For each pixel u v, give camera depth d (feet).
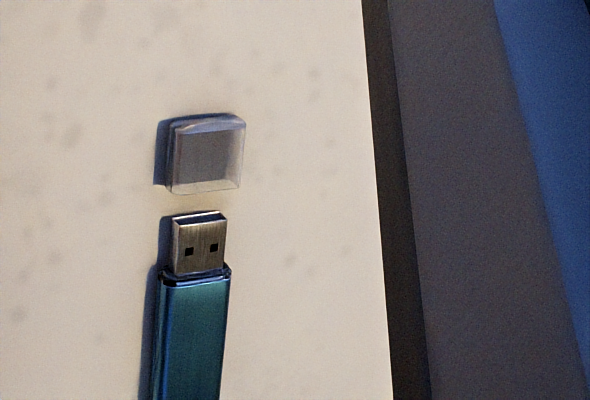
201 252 1.130
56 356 1.130
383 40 0.170
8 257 1.075
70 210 1.084
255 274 1.189
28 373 1.124
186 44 1.075
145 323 1.157
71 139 1.061
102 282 1.123
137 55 1.059
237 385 1.226
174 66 1.077
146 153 1.096
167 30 1.063
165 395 1.165
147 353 1.170
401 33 0.165
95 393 1.161
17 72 1.020
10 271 1.081
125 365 1.164
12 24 1.003
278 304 1.212
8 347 1.106
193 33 1.074
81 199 1.085
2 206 1.056
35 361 1.122
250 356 1.220
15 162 1.047
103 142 1.075
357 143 1.184
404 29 0.164
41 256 1.088
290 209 1.179
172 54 1.073
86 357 1.143
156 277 1.144
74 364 1.141
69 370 1.141
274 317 1.216
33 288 1.096
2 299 1.087
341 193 1.197
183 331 1.147
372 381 1.297
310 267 1.212
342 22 1.131
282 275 1.202
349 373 1.280
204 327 1.155
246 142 1.134
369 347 1.279
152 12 1.051
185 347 1.154
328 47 1.134
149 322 1.158
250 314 1.203
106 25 1.038
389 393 1.313
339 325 1.252
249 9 1.088
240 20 1.088
